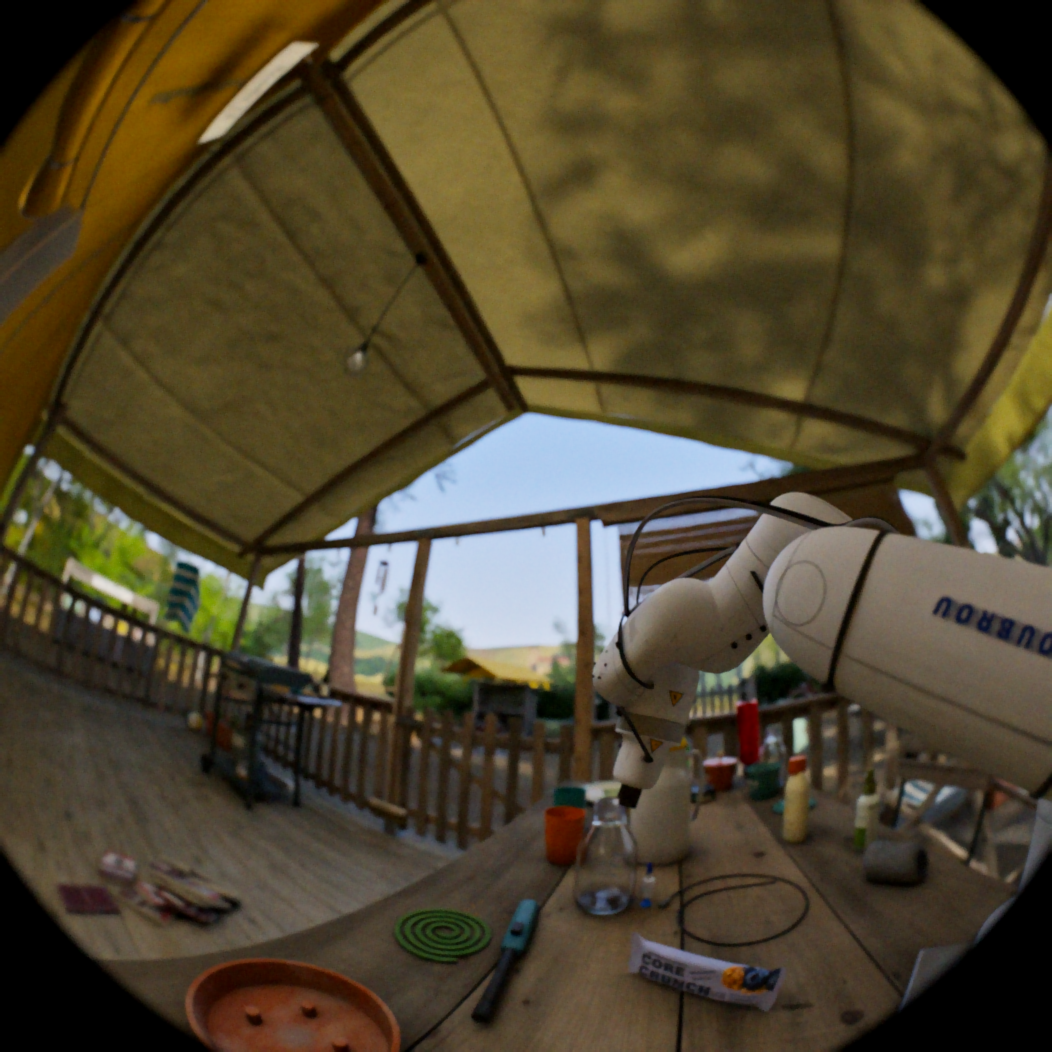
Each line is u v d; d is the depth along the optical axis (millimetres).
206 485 2647
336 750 1901
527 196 1531
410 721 1853
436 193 1704
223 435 2373
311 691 1954
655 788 444
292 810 1396
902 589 86
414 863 1181
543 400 3342
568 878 354
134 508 2189
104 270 854
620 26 537
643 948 142
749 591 255
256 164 1140
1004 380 673
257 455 2680
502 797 1499
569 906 273
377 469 3387
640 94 813
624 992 102
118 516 3997
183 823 693
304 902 602
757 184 943
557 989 116
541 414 3377
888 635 85
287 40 394
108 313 1165
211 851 625
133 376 1595
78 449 1558
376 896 805
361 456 3222
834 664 107
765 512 217
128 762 839
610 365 2546
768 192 947
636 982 113
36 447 981
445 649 32735
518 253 1944
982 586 53
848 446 1885
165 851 436
